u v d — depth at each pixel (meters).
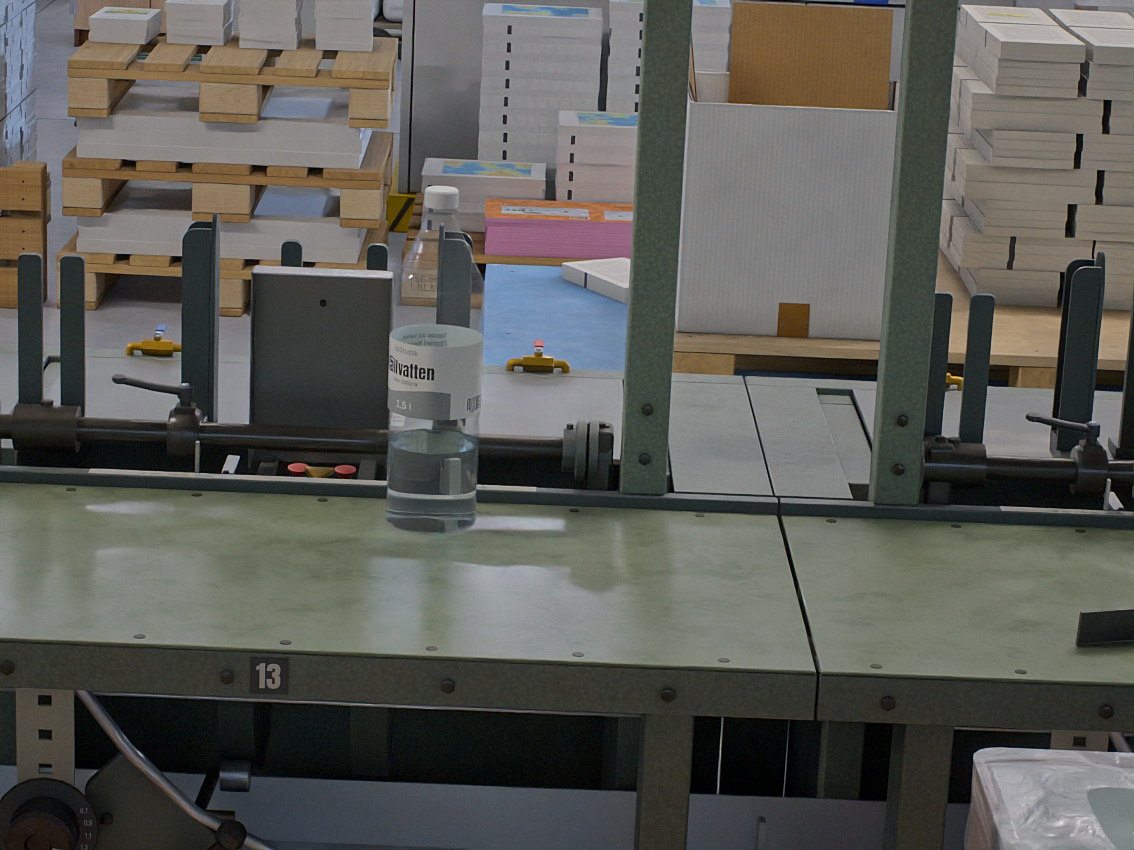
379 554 2.628
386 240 7.688
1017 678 2.388
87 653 2.377
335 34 7.361
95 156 7.150
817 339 4.423
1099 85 4.614
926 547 2.721
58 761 2.475
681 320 4.421
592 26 7.772
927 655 2.432
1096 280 2.876
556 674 2.384
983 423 2.846
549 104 7.831
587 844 2.971
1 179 7.112
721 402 3.199
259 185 7.523
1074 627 2.518
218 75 7.053
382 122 7.094
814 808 2.970
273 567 2.578
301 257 2.981
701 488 2.876
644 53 2.684
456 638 2.421
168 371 3.220
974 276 4.753
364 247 7.413
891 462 2.794
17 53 7.761
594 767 3.438
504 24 7.768
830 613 2.525
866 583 2.610
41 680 2.384
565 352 4.820
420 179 8.283
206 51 7.491
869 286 4.407
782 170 4.356
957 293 4.779
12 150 7.778
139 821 2.516
